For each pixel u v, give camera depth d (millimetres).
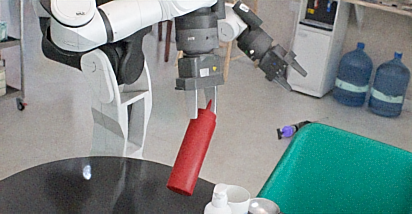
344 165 1411
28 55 4354
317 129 1439
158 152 3011
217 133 3344
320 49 4024
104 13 935
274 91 4209
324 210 1457
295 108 3911
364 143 1379
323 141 1433
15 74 3908
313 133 1444
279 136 3340
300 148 1458
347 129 3647
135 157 1463
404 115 4041
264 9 4583
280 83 1536
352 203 1413
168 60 4652
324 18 4055
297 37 4100
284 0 4457
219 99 3905
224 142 3233
